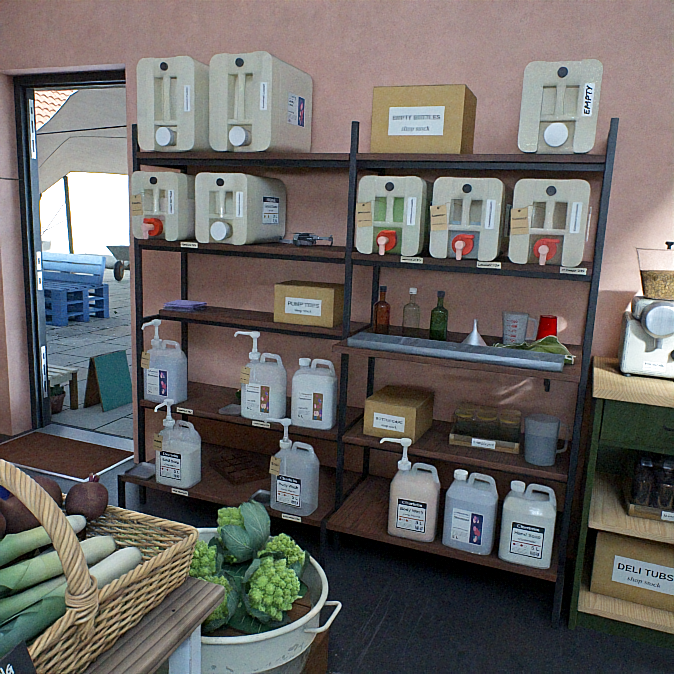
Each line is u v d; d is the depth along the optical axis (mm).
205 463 3072
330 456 3104
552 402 2671
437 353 2237
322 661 1624
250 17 2884
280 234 2871
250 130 2549
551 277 2240
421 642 2167
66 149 8506
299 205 2947
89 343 6524
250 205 2581
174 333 3326
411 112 2315
